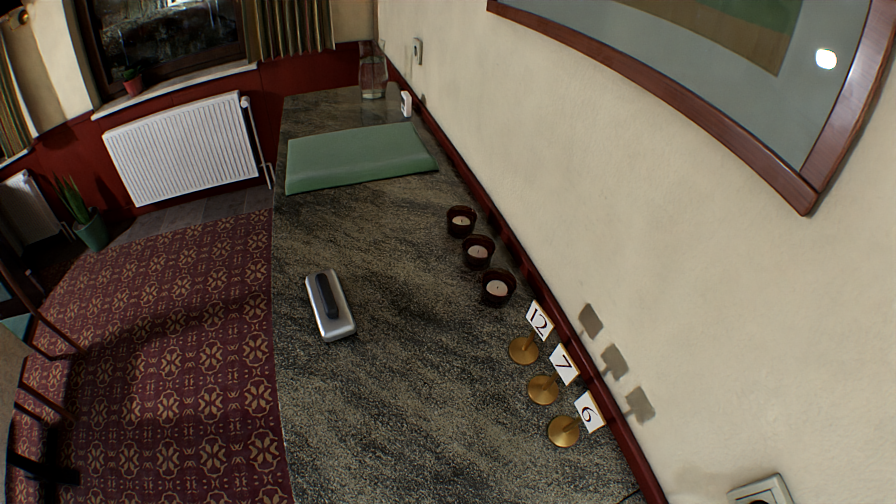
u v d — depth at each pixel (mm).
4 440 378
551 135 513
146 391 1163
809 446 157
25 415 816
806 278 179
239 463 1049
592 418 377
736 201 243
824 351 159
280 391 474
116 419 1026
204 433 1102
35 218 1408
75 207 1449
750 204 229
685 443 322
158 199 1872
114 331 1334
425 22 934
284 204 775
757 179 216
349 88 1292
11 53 728
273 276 628
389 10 1329
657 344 372
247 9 1284
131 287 1547
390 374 514
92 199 1702
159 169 1737
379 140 983
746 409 240
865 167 113
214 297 1579
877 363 105
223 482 980
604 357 482
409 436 447
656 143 325
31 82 947
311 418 452
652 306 375
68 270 1550
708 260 287
